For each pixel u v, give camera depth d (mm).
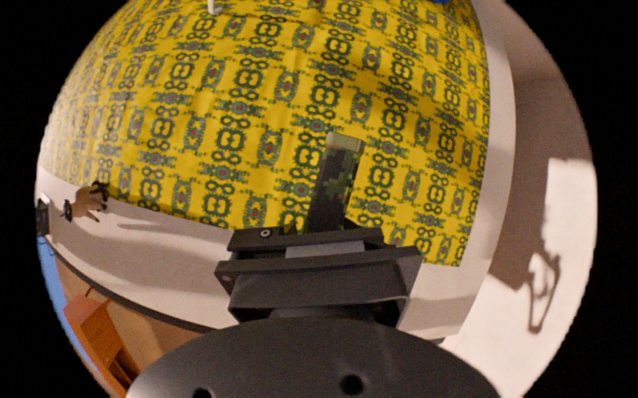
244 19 284
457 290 445
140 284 325
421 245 402
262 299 86
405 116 358
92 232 290
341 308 84
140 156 294
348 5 306
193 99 297
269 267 97
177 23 258
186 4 249
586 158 366
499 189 425
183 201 320
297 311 84
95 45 183
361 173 360
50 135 191
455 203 402
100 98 250
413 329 439
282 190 344
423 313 436
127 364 957
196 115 303
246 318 102
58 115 194
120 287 317
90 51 181
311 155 343
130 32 229
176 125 299
